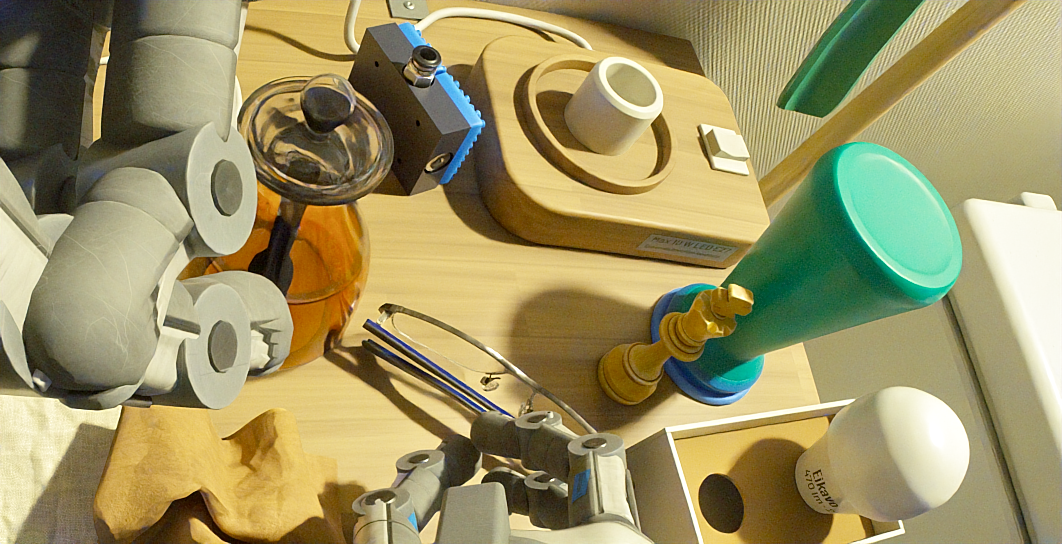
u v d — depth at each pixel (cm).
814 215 27.7
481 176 39.8
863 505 30.6
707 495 37.2
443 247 38.8
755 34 48.0
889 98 45.7
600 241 39.5
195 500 29.3
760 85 53.2
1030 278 51.2
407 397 36.0
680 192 39.0
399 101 36.4
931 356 57.5
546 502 26.7
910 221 27.3
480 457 29.9
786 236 29.8
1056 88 53.1
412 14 43.4
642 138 39.7
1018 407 50.4
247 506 28.0
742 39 48.5
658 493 33.7
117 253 7.9
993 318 51.8
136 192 8.3
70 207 9.9
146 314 8.1
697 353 33.2
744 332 34.8
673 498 32.7
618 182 37.2
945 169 63.8
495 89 38.6
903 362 60.3
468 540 16.0
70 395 8.4
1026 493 50.1
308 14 42.2
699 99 41.8
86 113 10.3
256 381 34.9
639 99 37.6
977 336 53.3
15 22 9.4
